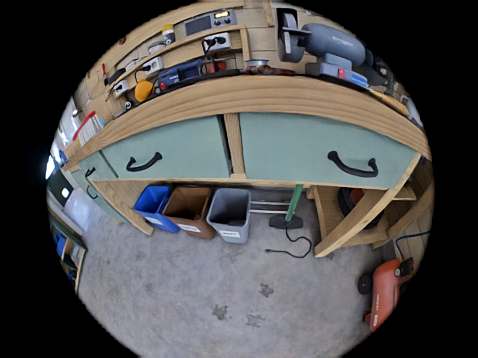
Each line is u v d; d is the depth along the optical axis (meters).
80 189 1.842
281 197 1.104
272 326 0.497
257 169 0.245
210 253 0.857
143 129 0.171
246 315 0.566
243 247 0.868
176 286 0.699
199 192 0.840
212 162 0.247
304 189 1.094
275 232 0.912
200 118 0.180
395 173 0.166
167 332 0.450
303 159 0.210
